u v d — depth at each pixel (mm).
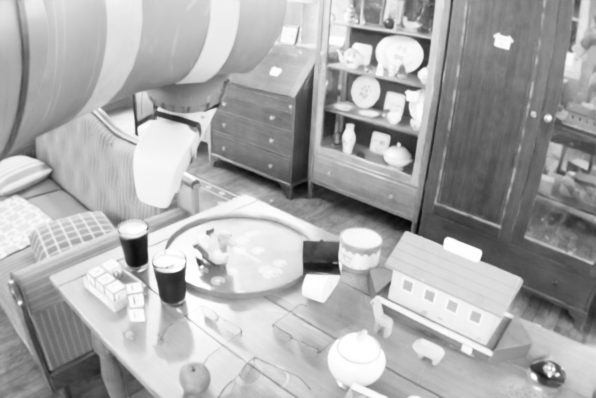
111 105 5558
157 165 472
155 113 504
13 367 1721
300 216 3204
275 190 3571
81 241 1660
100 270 1129
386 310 1111
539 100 1987
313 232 1476
